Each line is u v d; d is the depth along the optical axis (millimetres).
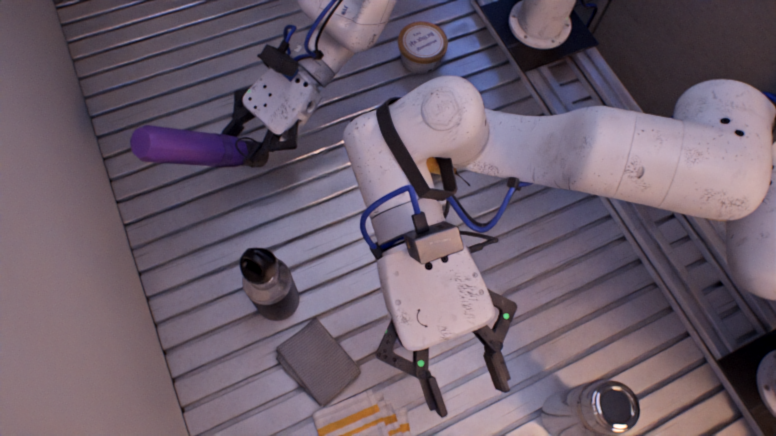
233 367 870
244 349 894
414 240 472
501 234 991
